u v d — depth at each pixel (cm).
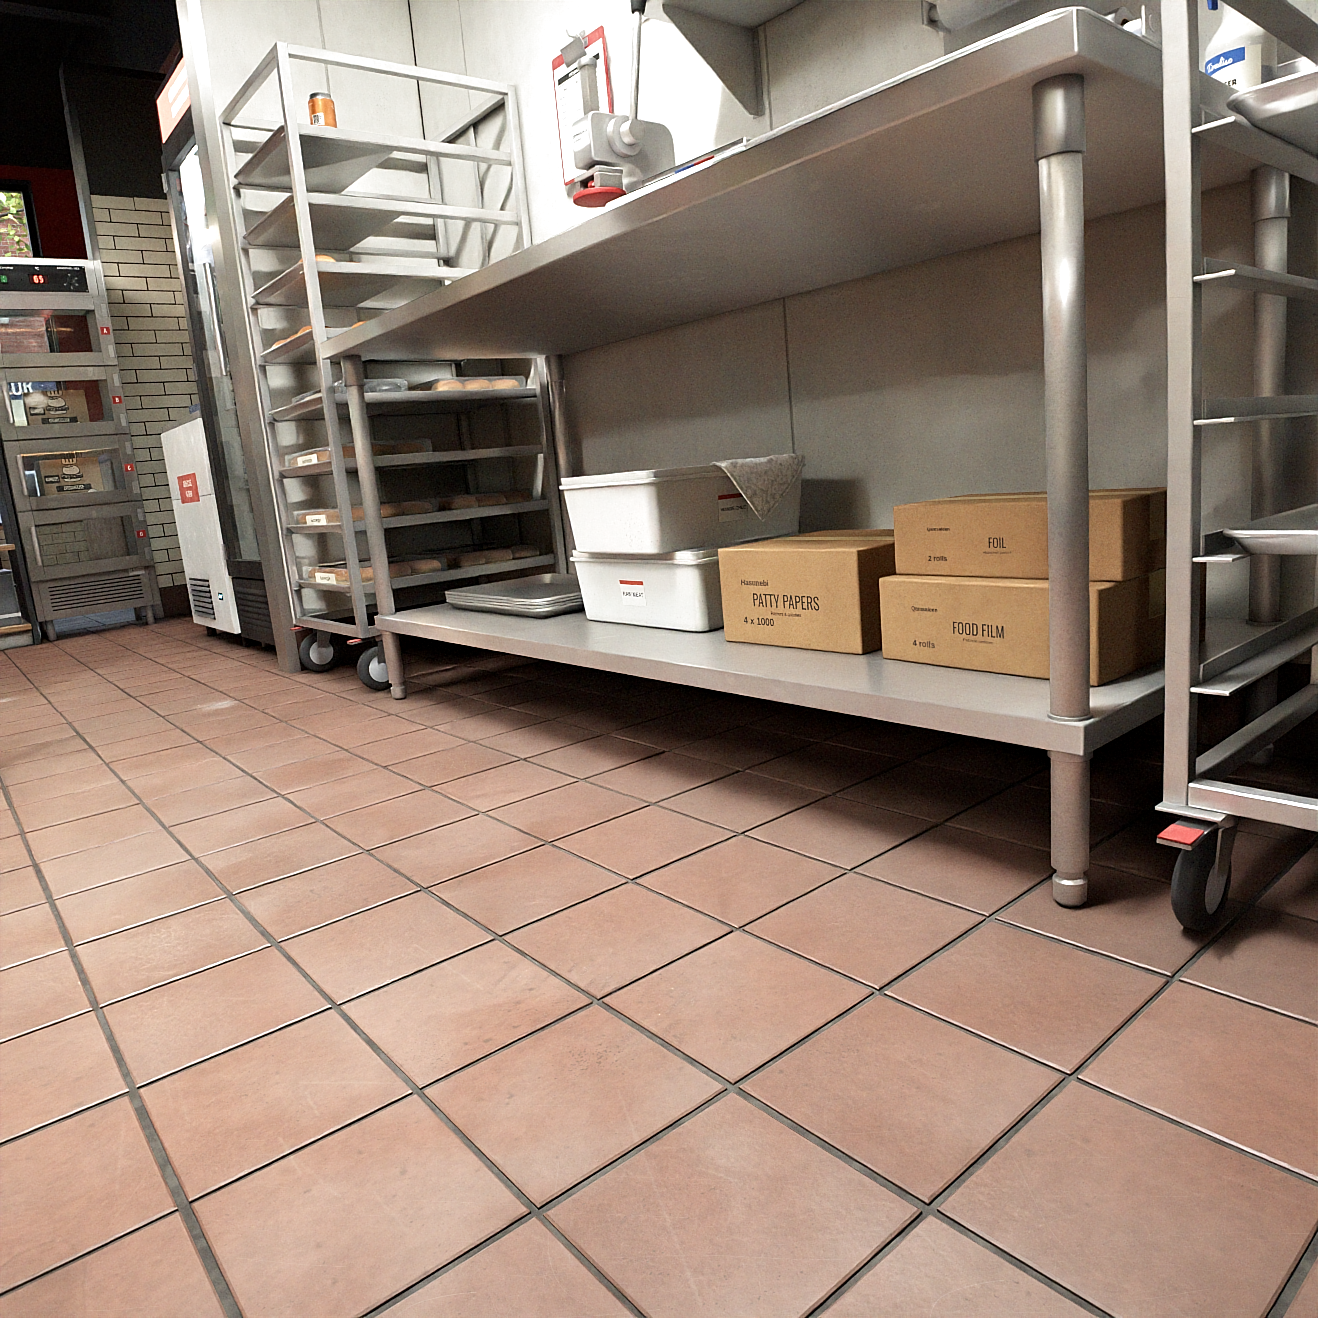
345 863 137.8
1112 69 87.1
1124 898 105.8
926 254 168.8
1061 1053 80.2
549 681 248.6
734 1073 82.1
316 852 143.1
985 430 173.1
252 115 272.0
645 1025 90.6
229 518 340.2
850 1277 60.3
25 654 399.9
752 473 177.4
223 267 272.6
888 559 143.9
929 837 127.9
